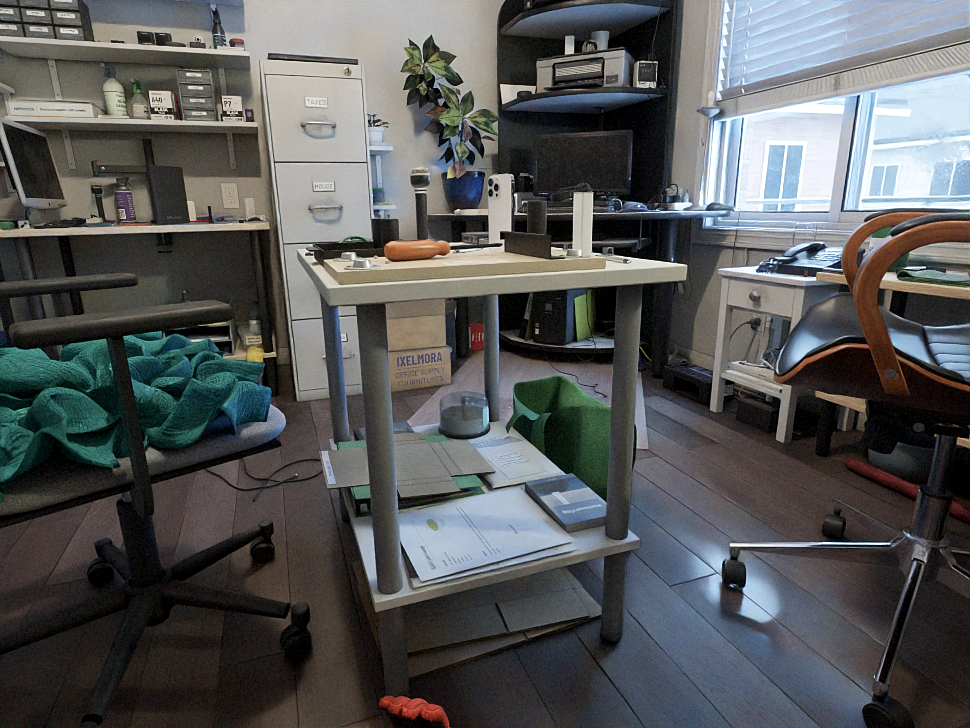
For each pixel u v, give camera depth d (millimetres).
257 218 2435
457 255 913
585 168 2846
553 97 2699
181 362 966
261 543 1329
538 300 2908
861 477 1694
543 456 1325
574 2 2538
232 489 1695
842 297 1225
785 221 2354
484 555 963
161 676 1018
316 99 2189
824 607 1158
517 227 3167
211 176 2738
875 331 777
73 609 1014
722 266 2586
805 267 1860
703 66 2564
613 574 1033
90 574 1251
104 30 2468
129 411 730
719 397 2220
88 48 2288
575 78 2727
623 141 2766
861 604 1165
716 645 1065
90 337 677
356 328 2459
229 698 970
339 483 1146
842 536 1391
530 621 1111
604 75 2655
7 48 2267
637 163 2952
